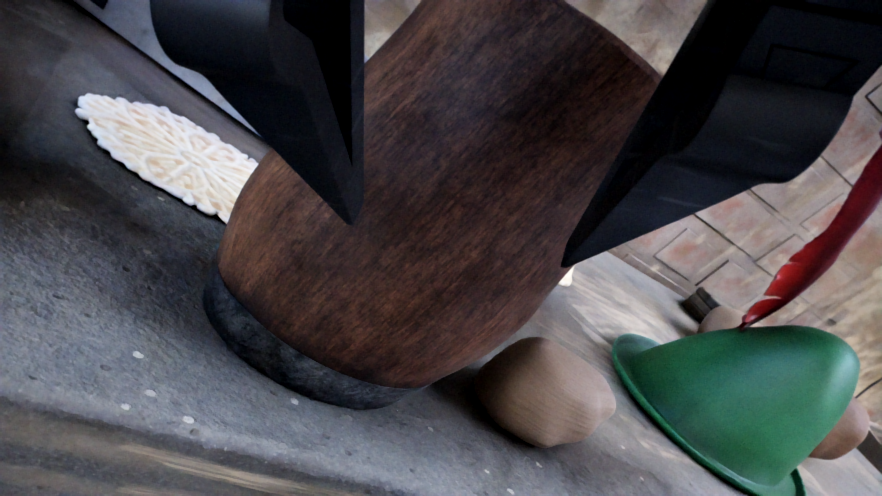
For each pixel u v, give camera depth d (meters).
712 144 0.111
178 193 0.349
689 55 0.135
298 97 0.131
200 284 0.306
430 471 0.302
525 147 0.208
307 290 0.244
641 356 0.611
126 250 0.292
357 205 0.180
